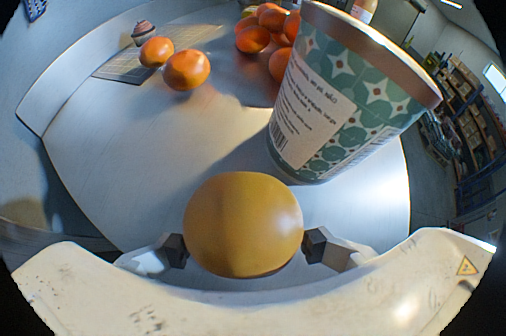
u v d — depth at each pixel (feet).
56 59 0.324
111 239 0.290
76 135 0.441
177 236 0.243
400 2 5.905
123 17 0.678
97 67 0.717
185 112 0.546
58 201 0.596
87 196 0.334
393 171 0.501
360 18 0.811
